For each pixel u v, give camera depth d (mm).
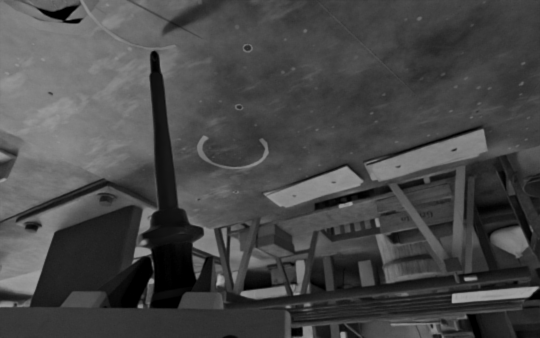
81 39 205
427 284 1282
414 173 348
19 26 197
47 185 369
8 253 573
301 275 3530
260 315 98
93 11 189
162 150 174
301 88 242
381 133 289
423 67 227
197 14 192
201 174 346
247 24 198
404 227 1554
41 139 292
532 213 1616
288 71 229
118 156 316
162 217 159
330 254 3463
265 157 319
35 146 306
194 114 266
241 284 1784
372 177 350
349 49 214
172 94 247
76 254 403
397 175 343
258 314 98
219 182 361
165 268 151
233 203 405
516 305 1547
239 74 231
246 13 192
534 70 230
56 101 252
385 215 1640
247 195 387
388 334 4284
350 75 232
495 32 204
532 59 222
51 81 235
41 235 500
